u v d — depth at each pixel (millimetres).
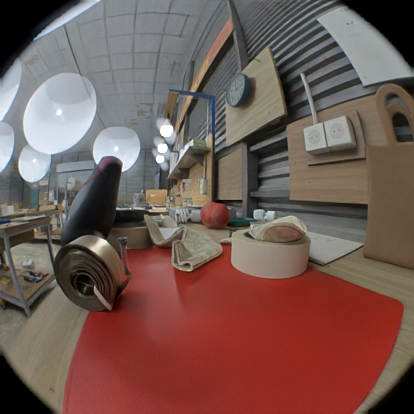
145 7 685
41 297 819
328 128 333
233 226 570
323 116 381
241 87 679
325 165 419
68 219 164
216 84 1453
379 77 111
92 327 69
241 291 140
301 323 84
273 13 371
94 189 198
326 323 76
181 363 59
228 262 217
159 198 2808
